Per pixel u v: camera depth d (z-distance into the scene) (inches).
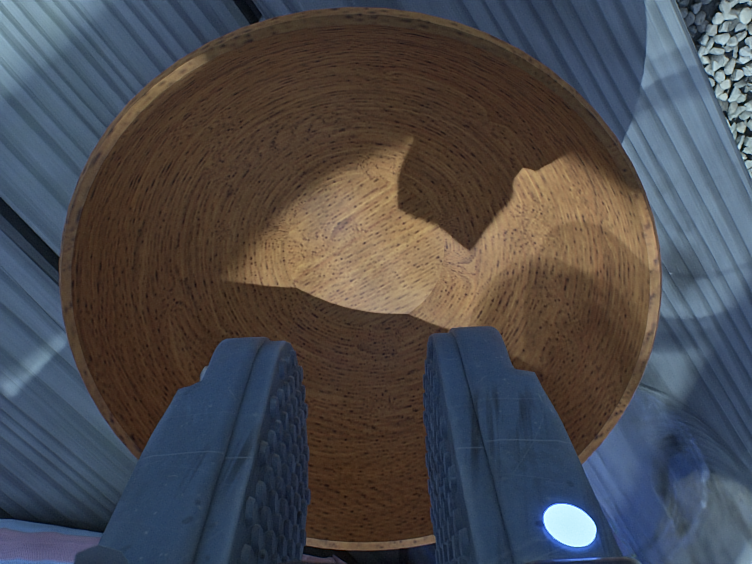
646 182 6.08
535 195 5.12
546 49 5.55
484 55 3.71
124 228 4.67
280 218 5.84
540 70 3.62
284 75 4.43
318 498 5.64
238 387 2.88
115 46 5.53
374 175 5.71
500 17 5.43
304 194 5.77
